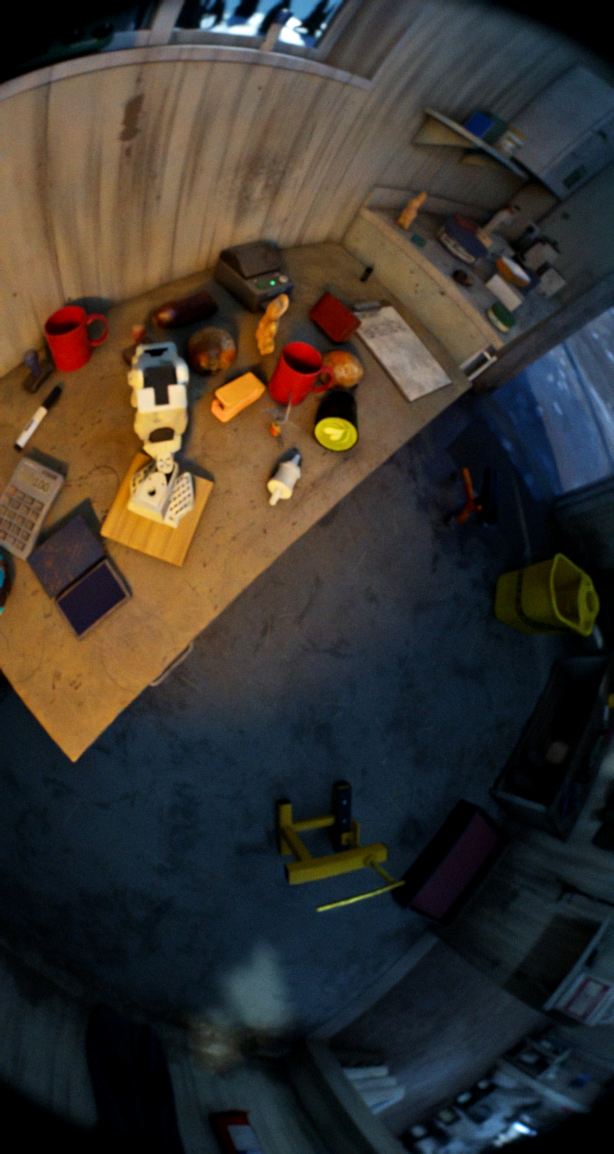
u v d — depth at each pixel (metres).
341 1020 1.032
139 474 0.488
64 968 0.655
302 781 1.264
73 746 0.414
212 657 1.222
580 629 1.448
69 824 0.897
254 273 0.584
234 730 1.206
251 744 1.219
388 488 1.633
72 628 0.436
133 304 0.547
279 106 0.259
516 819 1.586
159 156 0.266
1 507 0.403
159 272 0.538
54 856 0.834
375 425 0.713
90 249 0.361
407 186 0.673
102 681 0.451
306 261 0.743
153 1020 0.697
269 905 1.105
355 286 0.789
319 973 1.089
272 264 0.600
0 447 0.422
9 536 0.407
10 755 0.859
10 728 0.881
